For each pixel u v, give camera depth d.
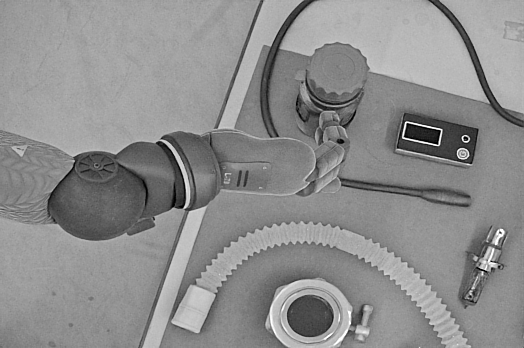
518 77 0.878
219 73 1.826
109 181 0.572
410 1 0.898
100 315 1.691
